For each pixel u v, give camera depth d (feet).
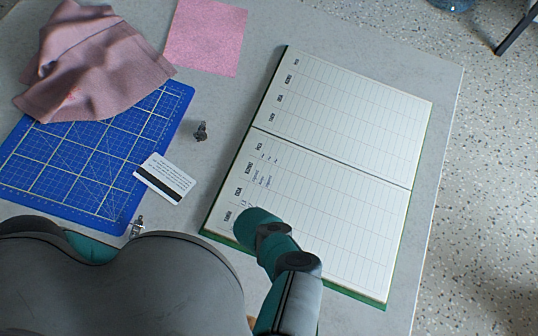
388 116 2.966
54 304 0.398
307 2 6.900
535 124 6.585
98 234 2.353
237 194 2.538
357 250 2.516
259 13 3.219
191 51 2.956
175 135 2.680
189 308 0.403
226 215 2.472
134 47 2.880
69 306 0.403
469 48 7.044
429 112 3.038
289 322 0.578
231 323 0.425
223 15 3.137
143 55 2.880
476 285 5.344
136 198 2.461
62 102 2.525
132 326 0.396
